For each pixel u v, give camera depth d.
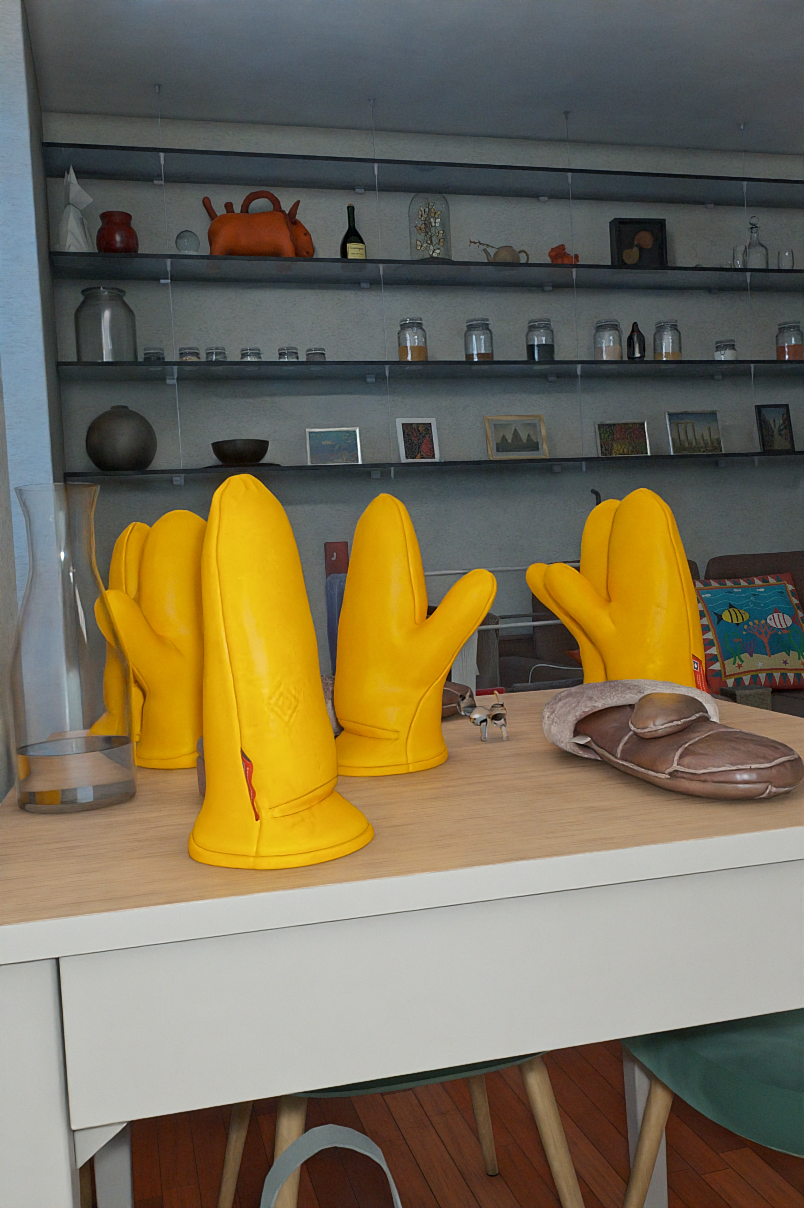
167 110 3.388
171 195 3.459
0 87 2.522
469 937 0.628
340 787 0.858
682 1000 0.661
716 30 3.063
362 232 3.633
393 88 3.321
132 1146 1.707
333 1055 0.611
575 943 0.643
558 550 3.855
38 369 2.559
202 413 3.501
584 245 3.857
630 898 0.651
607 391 3.894
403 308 3.678
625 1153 1.609
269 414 3.561
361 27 2.933
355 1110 1.781
